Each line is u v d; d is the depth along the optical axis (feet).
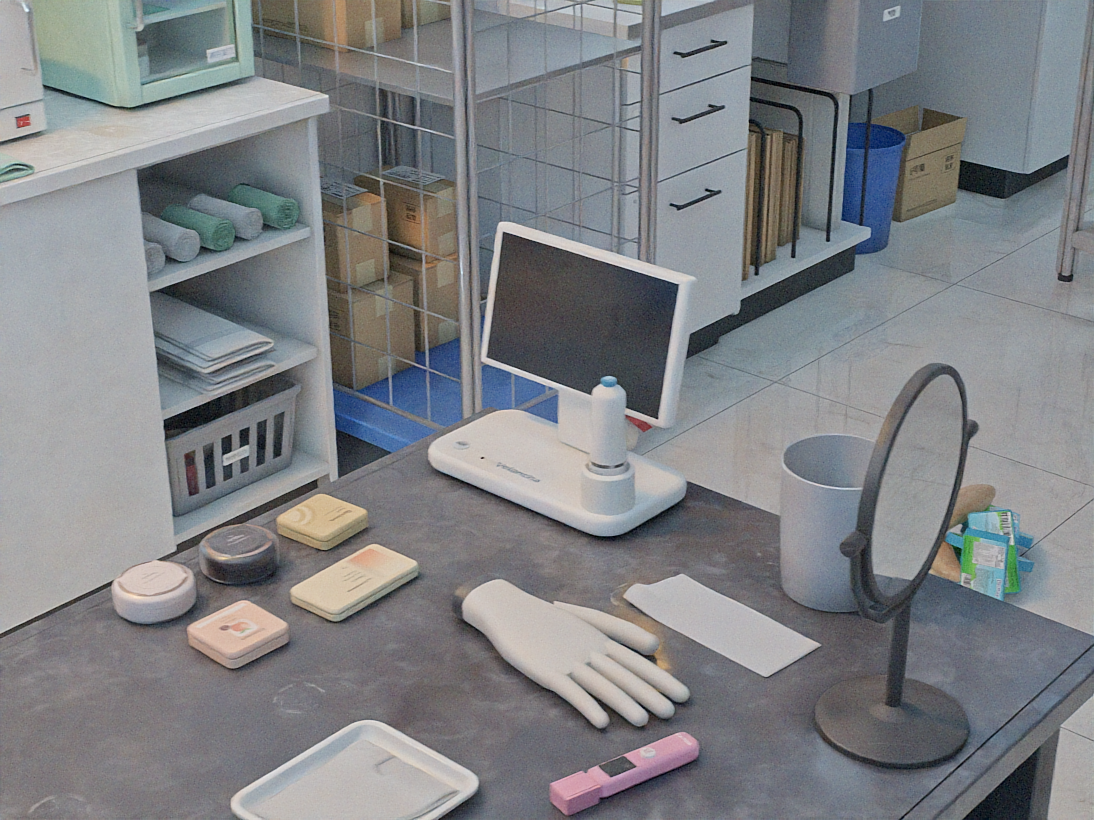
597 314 5.889
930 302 14.922
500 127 12.485
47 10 10.261
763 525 5.822
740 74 12.971
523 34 11.563
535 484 5.914
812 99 14.926
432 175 12.667
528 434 6.247
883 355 13.950
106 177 9.476
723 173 13.163
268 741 4.778
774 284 14.681
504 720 4.859
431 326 12.637
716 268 13.447
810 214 15.326
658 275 5.711
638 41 11.973
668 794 4.569
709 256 13.332
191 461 10.987
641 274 5.752
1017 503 11.787
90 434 9.879
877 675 5.009
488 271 13.414
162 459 10.323
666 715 4.836
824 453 5.469
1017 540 10.751
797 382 13.505
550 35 11.536
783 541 5.374
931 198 16.882
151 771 4.663
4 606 9.767
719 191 12.991
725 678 5.036
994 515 10.681
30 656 5.149
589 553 5.664
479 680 5.031
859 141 16.192
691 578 5.524
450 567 5.589
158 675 5.060
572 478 5.951
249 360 10.747
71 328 9.581
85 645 5.200
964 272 15.535
